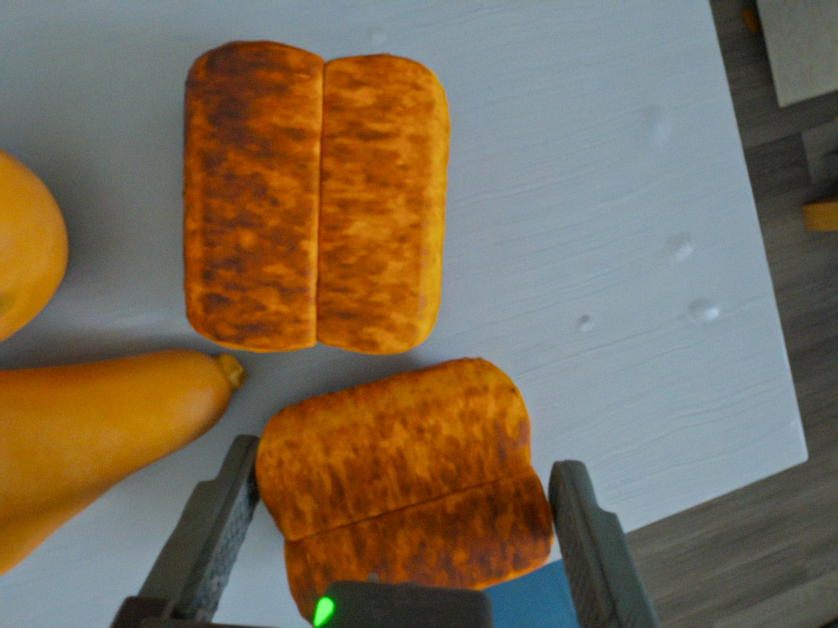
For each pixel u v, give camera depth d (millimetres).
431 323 184
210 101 160
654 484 240
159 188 199
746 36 986
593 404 232
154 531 215
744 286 234
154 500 213
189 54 195
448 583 188
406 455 181
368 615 100
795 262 1055
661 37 216
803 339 1078
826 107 1023
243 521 179
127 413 172
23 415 162
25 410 163
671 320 231
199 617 139
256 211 165
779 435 245
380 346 176
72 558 212
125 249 200
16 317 169
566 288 224
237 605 223
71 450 165
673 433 238
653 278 228
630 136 219
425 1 203
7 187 153
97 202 197
